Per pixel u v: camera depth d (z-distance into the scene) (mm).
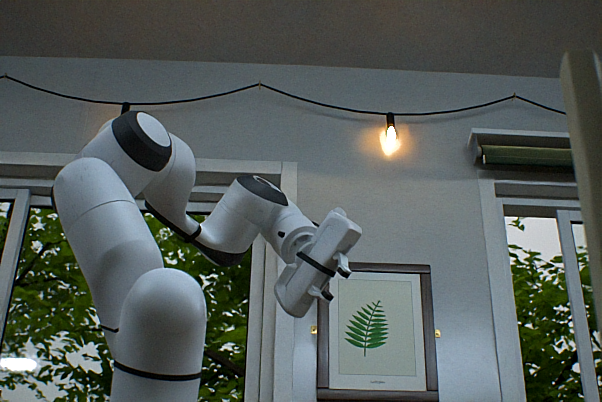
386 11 2785
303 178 2714
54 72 2915
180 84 2905
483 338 2438
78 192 1312
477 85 2960
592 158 640
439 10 2777
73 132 2777
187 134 2790
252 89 2906
